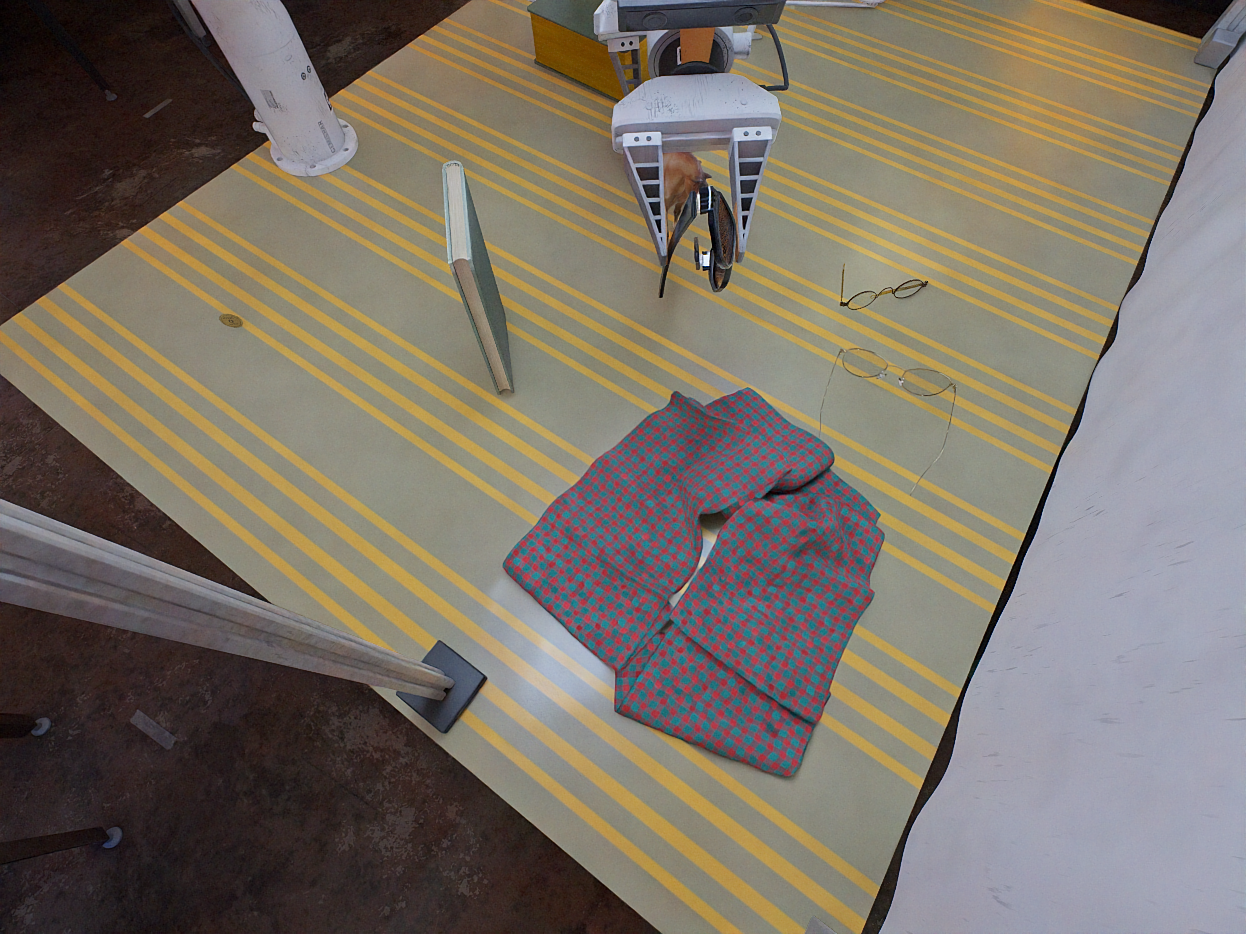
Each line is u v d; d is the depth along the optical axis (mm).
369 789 1184
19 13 2402
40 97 2162
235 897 1106
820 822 497
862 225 803
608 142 879
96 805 1172
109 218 1889
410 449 653
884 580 588
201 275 766
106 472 1494
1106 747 356
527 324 730
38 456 1514
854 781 510
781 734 518
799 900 474
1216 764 284
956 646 560
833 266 771
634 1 419
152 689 1267
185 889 1112
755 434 612
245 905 1101
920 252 781
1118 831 309
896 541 606
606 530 603
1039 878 337
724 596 575
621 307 741
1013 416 671
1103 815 325
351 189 836
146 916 1094
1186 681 324
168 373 698
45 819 1162
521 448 654
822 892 476
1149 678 349
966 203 821
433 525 614
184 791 1183
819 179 843
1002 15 1024
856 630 567
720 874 481
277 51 720
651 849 489
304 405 679
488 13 1030
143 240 793
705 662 540
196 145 2043
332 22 2370
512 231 799
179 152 2027
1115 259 775
